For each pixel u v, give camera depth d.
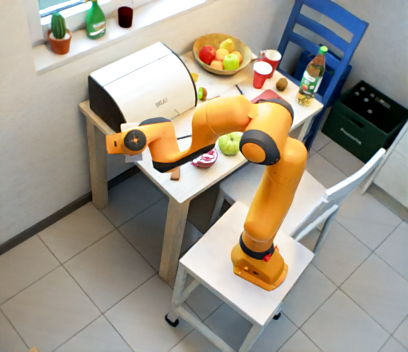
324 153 3.093
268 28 2.798
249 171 2.310
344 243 2.683
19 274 2.307
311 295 2.456
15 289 2.259
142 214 2.614
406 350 2.345
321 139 3.168
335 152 3.112
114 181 2.660
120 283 2.351
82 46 1.894
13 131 1.892
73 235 2.476
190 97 2.059
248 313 1.693
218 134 1.379
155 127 1.517
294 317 2.370
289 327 2.334
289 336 2.306
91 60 1.943
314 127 2.870
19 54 1.675
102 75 1.890
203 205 2.708
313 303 2.430
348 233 2.729
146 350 2.171
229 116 1.312
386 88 3.096
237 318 2.325
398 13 2.795
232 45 2.289
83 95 2.045
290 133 2.386
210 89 2.205
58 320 2.198
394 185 2.690
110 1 1.944
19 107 1.833
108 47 1.964
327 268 2.568
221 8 2.342
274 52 2.261
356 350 2.310
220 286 1.742
